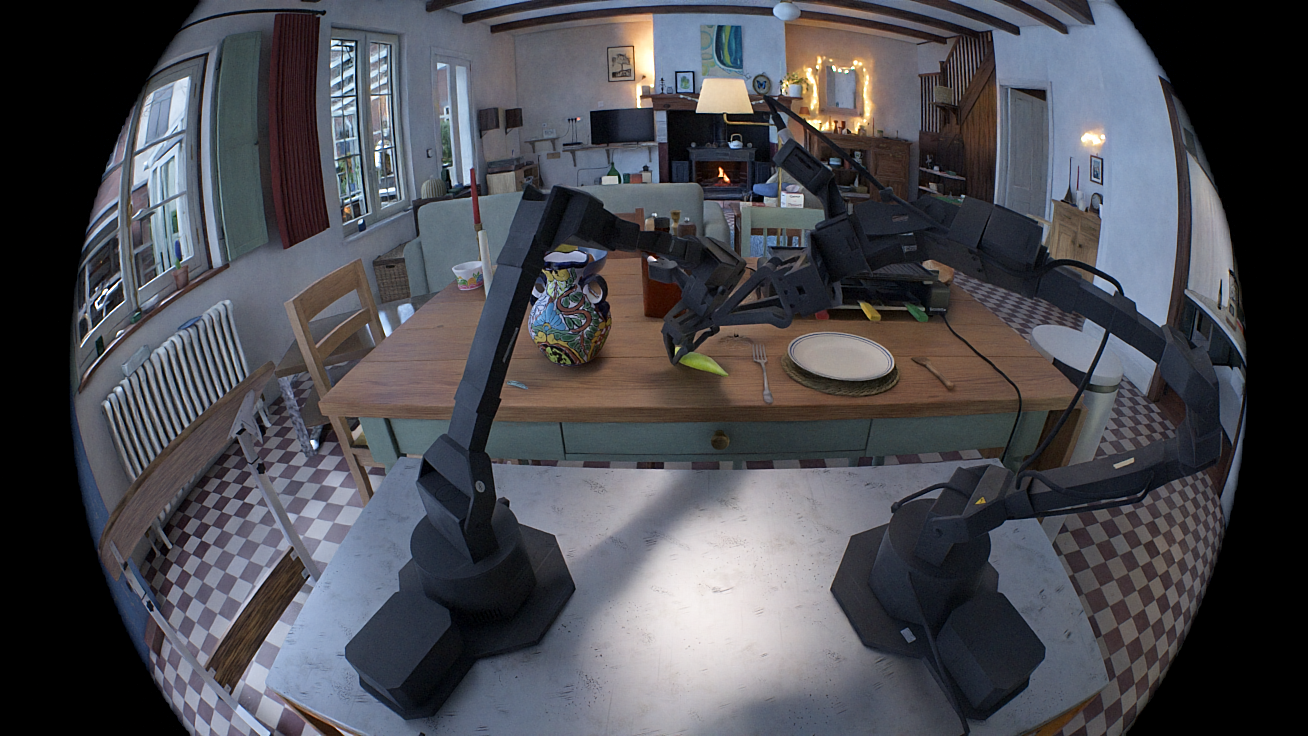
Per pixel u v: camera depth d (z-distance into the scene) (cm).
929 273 104.7
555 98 656.0
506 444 90.3
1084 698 28.0
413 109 380.1
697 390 82.8
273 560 134.4
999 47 372.0
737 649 45.5
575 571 55.7
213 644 92.5
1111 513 132.6
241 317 208.2
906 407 77.0
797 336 100.3
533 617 48.6
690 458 89.6
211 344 169.8
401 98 365.6
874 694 38.5
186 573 115.0
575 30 606.0
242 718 67.7
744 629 47.7
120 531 43.8
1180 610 70.1
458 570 45.1
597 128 664.8
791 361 89.6
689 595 52.3
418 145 400.9
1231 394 140.7
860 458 185.0
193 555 124.8
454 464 45.3
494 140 589.4
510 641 45.6
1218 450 15.4
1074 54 245.3
